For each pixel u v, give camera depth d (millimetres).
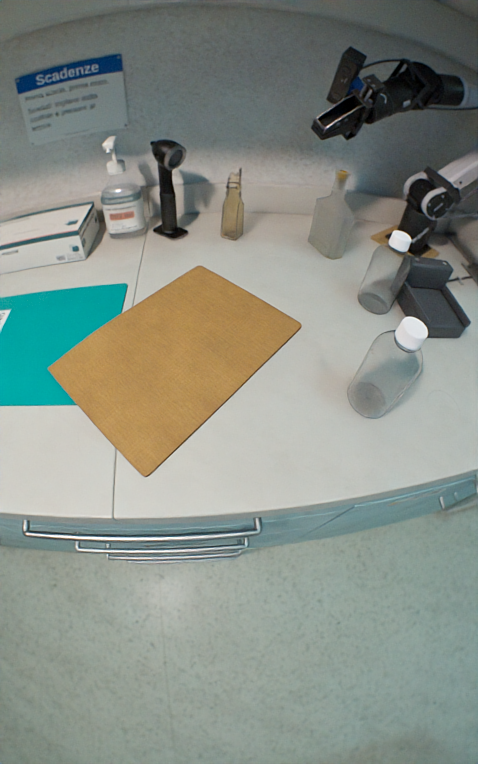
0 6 192
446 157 527
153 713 714
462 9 213
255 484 325
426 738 604
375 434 361
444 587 963
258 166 573
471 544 1054
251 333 435
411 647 841
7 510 288
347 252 577
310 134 513
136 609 933
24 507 292
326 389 394
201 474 329
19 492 301
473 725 592
